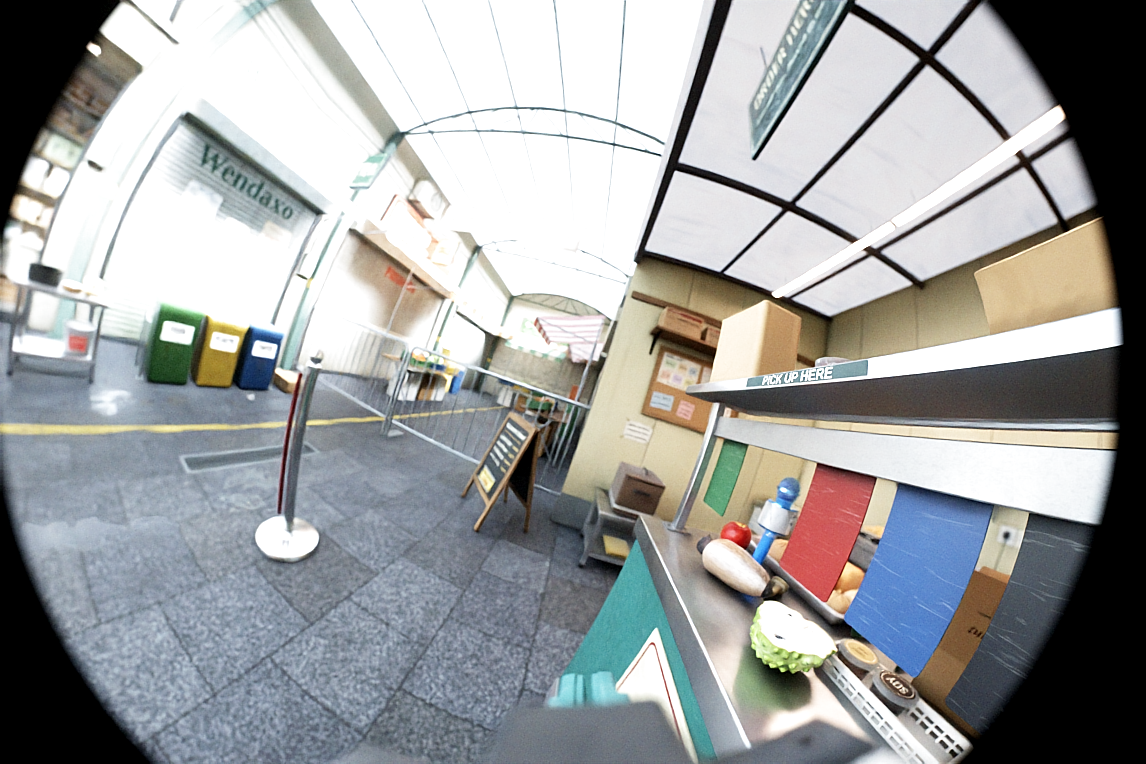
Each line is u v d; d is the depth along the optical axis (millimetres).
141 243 779
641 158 3182
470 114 3157
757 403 484
